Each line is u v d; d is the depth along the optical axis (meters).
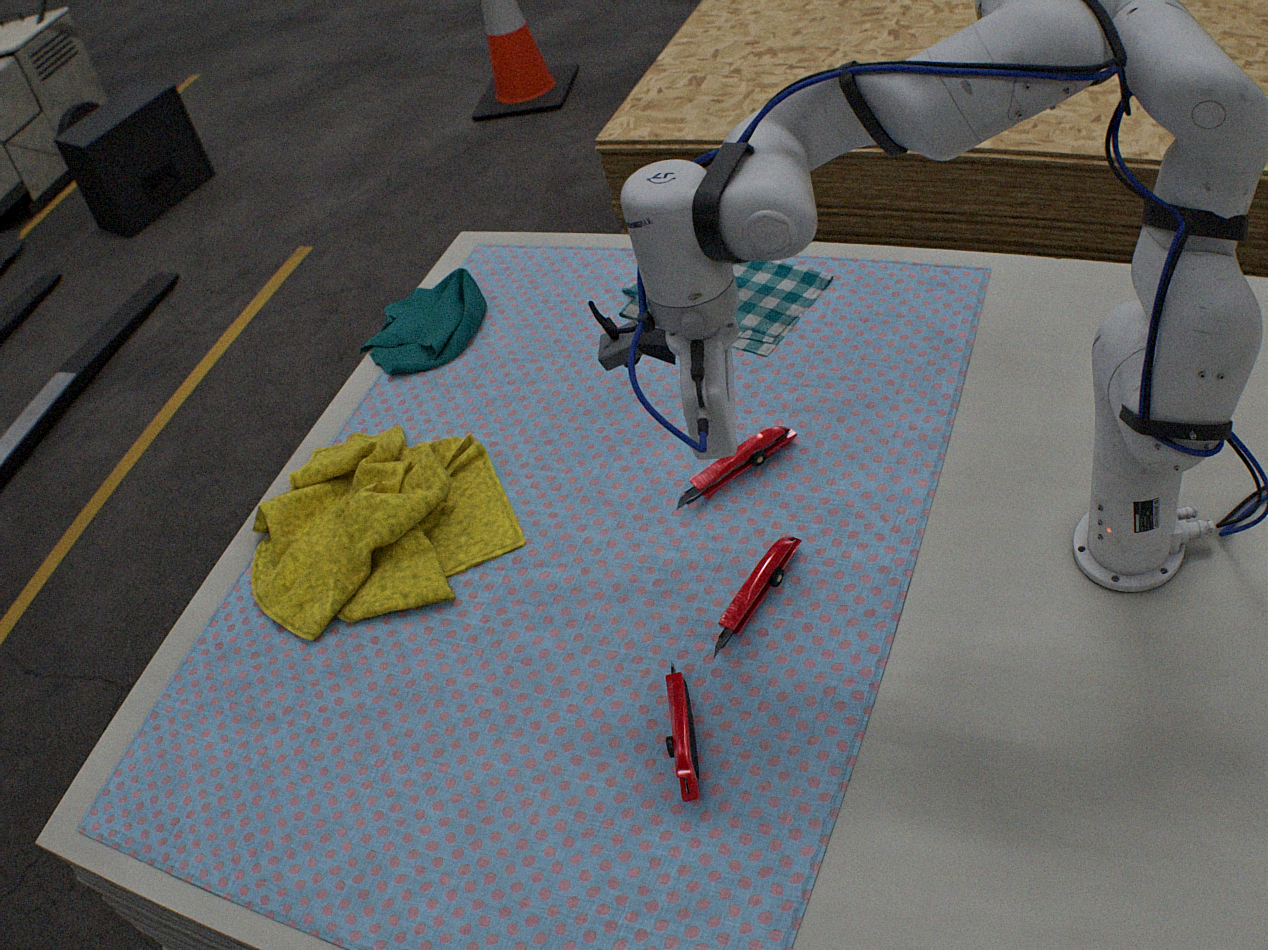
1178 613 1.150
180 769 1.287
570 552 1.406
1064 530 1.265
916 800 1.078
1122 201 2.005
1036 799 1.046
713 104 2.361
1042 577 1.228
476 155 3.312
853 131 0.958
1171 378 0.916
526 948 1.051
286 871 1.162
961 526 1.304
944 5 2.512
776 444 1.432
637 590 1.342
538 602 1.360
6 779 2.016
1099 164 1.963
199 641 1.430
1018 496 1.315
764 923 1.022
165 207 3.571
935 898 1.001
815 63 2.409
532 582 1.383
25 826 1.925
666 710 1.217
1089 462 1.326
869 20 2.518
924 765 1.103
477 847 1.143
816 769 1.127
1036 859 1.002
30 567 2.455
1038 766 1.070
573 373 1.642
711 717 1.199
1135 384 0.980
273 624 1.425
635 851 1.105
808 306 1.635
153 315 3.112
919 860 1.032
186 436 2.662
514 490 1.502
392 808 1.197
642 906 1.061
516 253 1.896
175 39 4.956
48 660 2.227
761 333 1.612
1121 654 1.134
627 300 1.737
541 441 1.557
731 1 2.739
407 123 3.585
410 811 1.188
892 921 0.995
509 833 1.148
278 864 1.170
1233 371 0.901
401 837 1.167
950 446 1.394
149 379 2.880
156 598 2.289
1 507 2.648
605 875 1.092
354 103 3.810
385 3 4.508
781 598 1.289
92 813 1.263
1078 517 1.273
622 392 1.591
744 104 2.335
